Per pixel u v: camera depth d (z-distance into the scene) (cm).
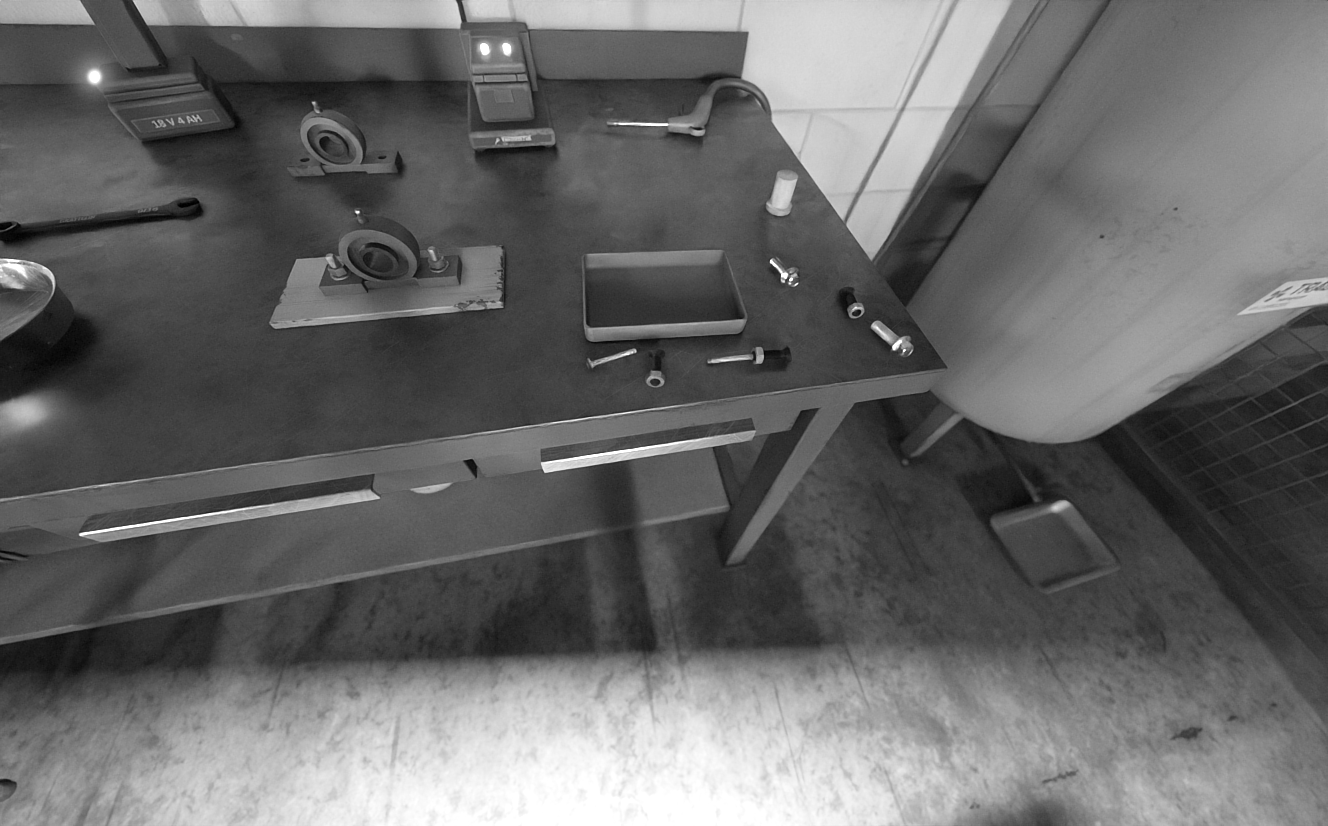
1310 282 69.2
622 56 81.8
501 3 73.1
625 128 73.3
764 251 56.4
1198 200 68.4
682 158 68.8
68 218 50.4
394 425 38.6
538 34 76.7
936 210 128.3
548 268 51.8
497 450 41.6
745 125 76.9
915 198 97.9
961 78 98.8
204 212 53.7
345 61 74.4
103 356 40.7
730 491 107.8
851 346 47.7
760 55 87.0
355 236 41.7
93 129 62.7
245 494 44.6
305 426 38.0
